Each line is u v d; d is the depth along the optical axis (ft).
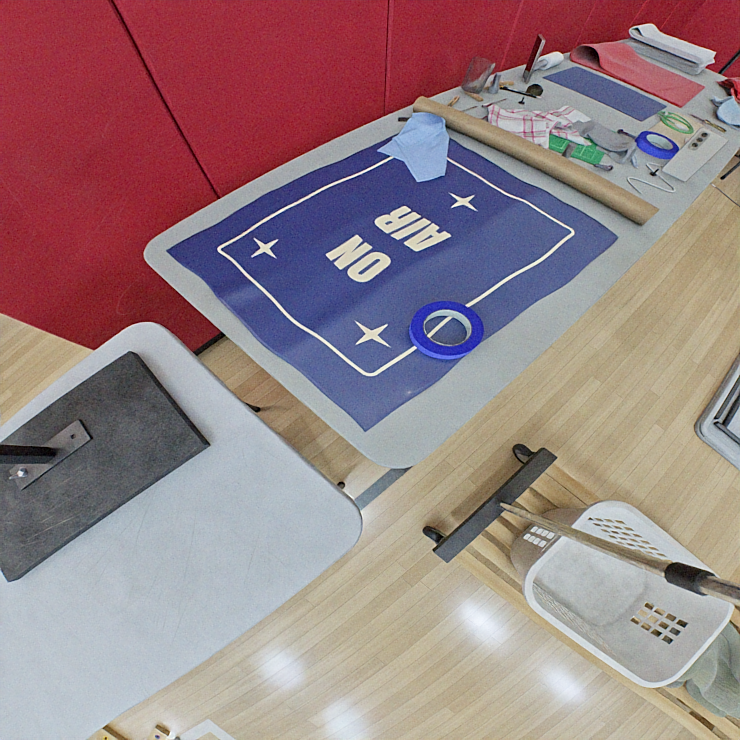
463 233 2.082
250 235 2.103
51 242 1.865
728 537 3.506
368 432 1.680
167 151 1.922
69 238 1.937
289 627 3.325
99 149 1.618
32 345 4.507
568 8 2.705
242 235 2.105
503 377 1.767
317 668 3.168
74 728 1.143
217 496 1.581
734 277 4.793
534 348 1.820
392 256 2.029
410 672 3.146
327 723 2.929
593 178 2.073
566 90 2.755
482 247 2.045
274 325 1.879
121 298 2.649
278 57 1.795
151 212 2.221
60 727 1.142
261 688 3.075
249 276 1.980
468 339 1.744
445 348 1.729
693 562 2.273
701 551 3.472
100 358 1.832
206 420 1.707
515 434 4.014
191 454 1.585
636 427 4.013
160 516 1.547
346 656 3.215
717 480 3.755
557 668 3.101
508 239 2.069
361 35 1.959
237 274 1.995
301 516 1.549
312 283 1.968
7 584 1.396
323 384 1.761
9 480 1.521
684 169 2.220
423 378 1.757
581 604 2.921
